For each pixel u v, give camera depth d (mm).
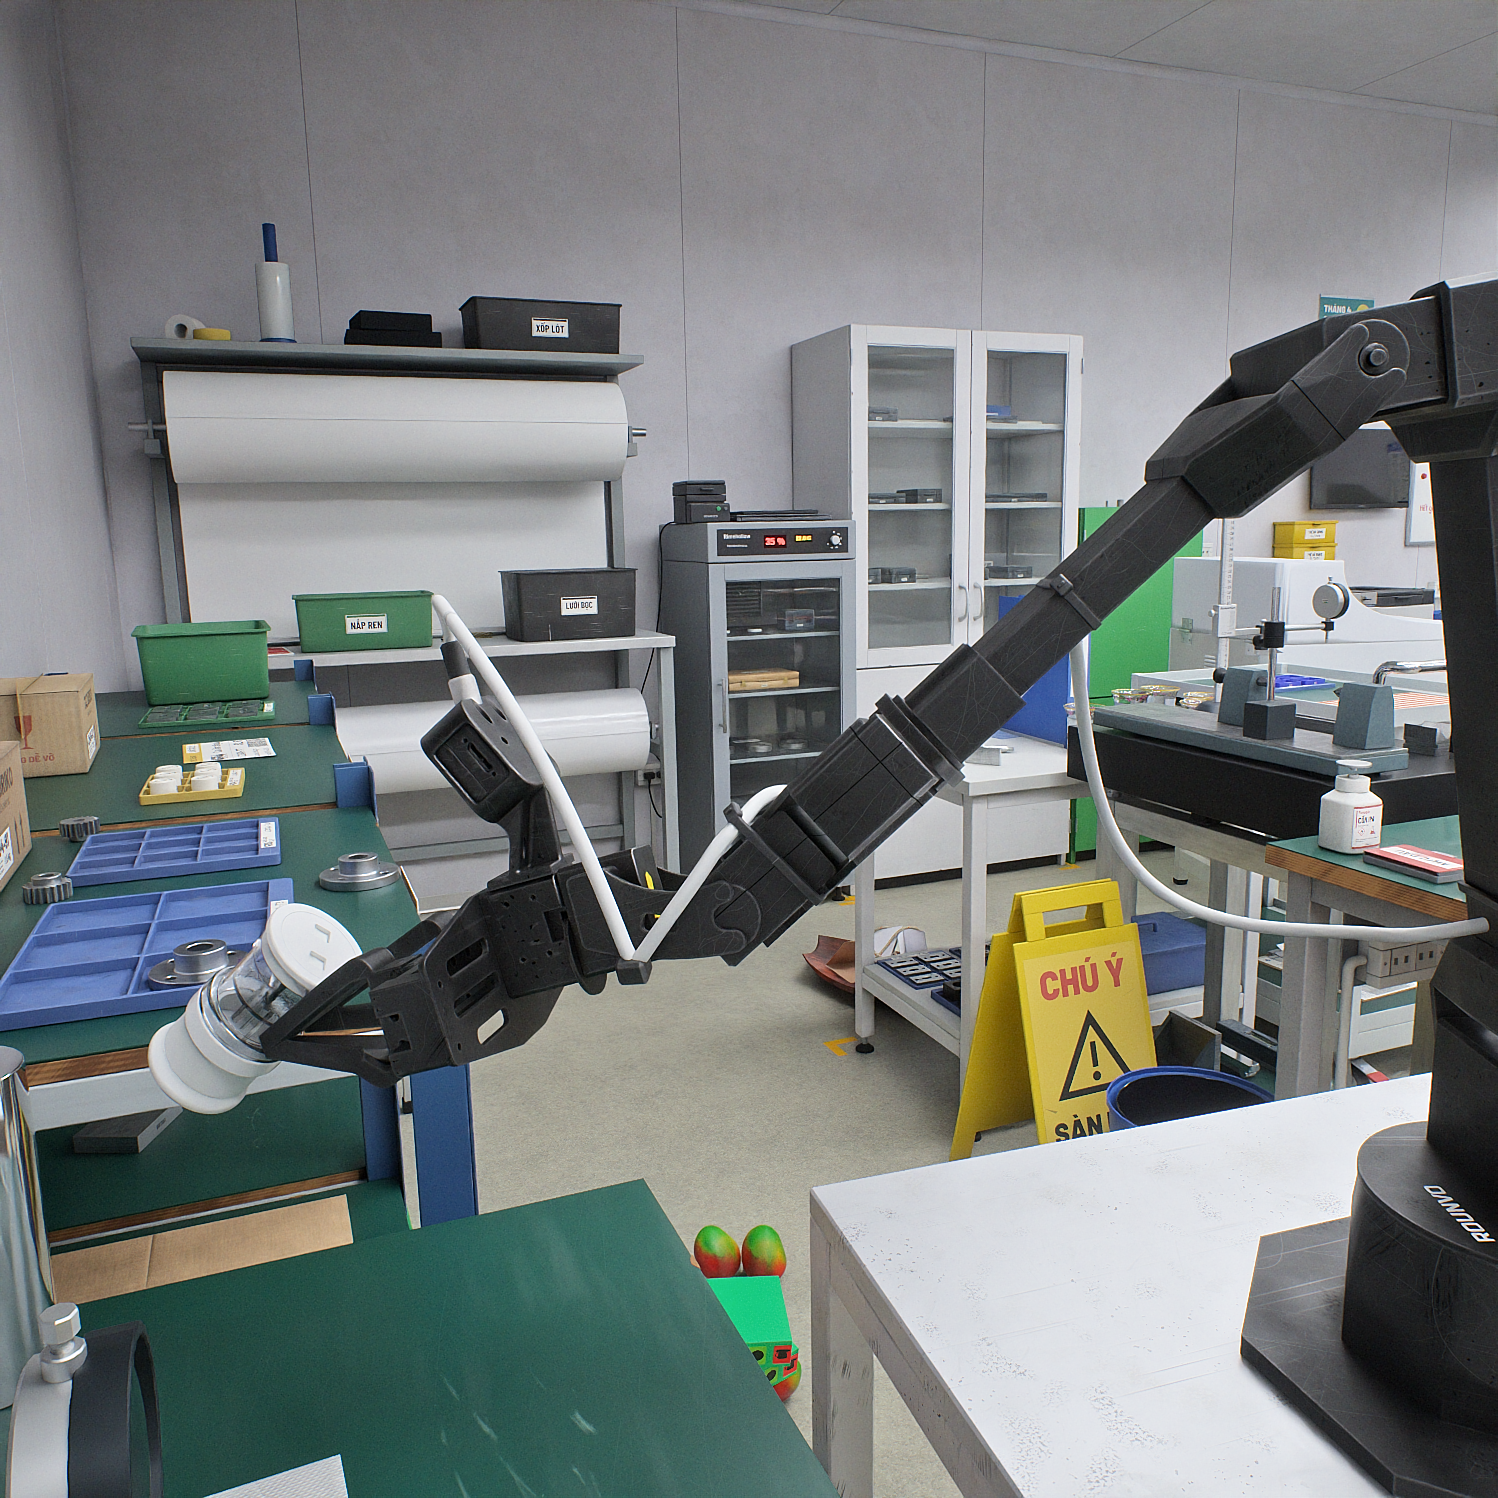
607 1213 688
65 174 3205
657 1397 542
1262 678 2003
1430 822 1730
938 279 4366
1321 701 2751
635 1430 522
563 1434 520
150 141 3399
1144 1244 618
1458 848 1592
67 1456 231
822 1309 670
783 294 4158
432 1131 727
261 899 913
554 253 3854
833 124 4129
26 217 2488
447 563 3809
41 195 2729
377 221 3648
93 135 3347
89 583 2943
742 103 4002
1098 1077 2140
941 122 4275
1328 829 1591
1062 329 4589
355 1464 506
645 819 4271
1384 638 3434
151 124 3393
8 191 2300
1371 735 1799
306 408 3321
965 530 4043
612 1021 3106
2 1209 534
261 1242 1186
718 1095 2688
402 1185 1289
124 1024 690
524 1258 647
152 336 3475
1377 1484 462
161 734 1737
